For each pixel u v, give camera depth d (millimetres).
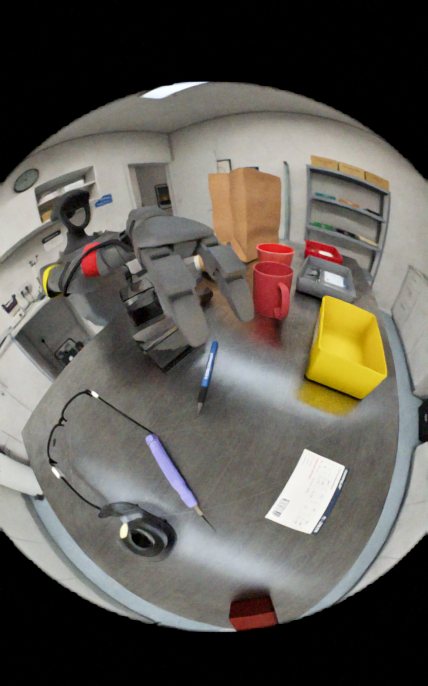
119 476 177
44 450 187
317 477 153
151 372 290
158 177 2319
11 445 583
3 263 479
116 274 452
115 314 504
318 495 137
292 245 729
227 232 531
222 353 301
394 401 187
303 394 234
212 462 190
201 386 254
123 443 210
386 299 1543
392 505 380
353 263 596
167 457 186
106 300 448
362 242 1127
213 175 362
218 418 228
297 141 629
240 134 805
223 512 146
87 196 231
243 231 477
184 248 144
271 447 193
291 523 121
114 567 68
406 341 1128
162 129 724
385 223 787
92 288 264
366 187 666
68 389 281
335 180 873
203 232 142
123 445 208
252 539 117
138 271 2074
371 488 117
